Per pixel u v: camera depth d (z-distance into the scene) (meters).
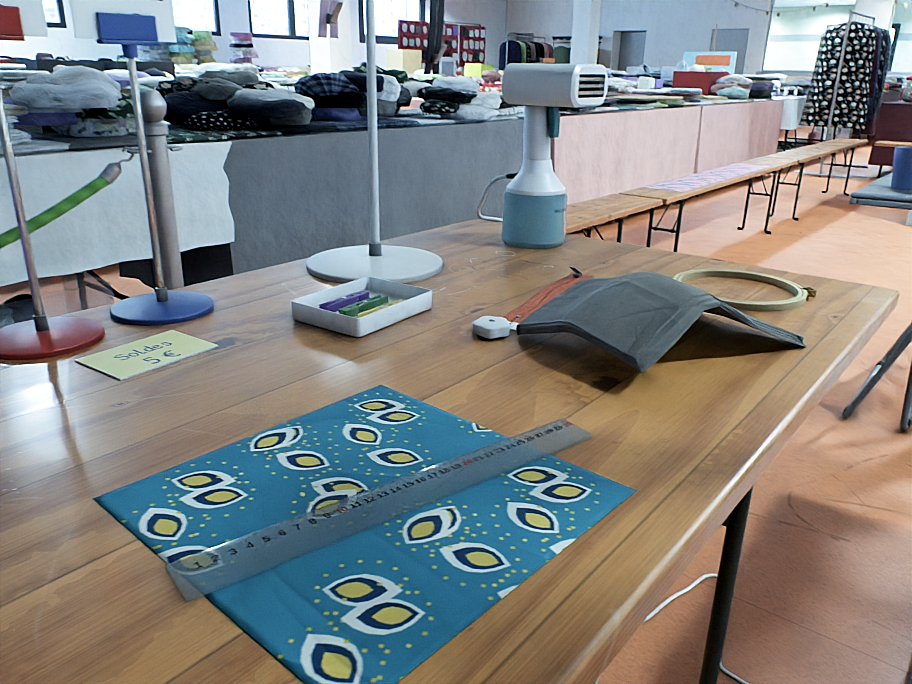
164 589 0.388
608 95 5.832
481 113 3.593
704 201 6.147
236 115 2.738
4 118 0.655
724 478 0.504
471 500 0.472
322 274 0.954
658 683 1.301
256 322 0.791
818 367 0.697
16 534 0.431
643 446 0.545
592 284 0.770
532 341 0.750
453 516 0.455
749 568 1.607
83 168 2.216
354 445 0.538
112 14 0.705
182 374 0.656
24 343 0.697
